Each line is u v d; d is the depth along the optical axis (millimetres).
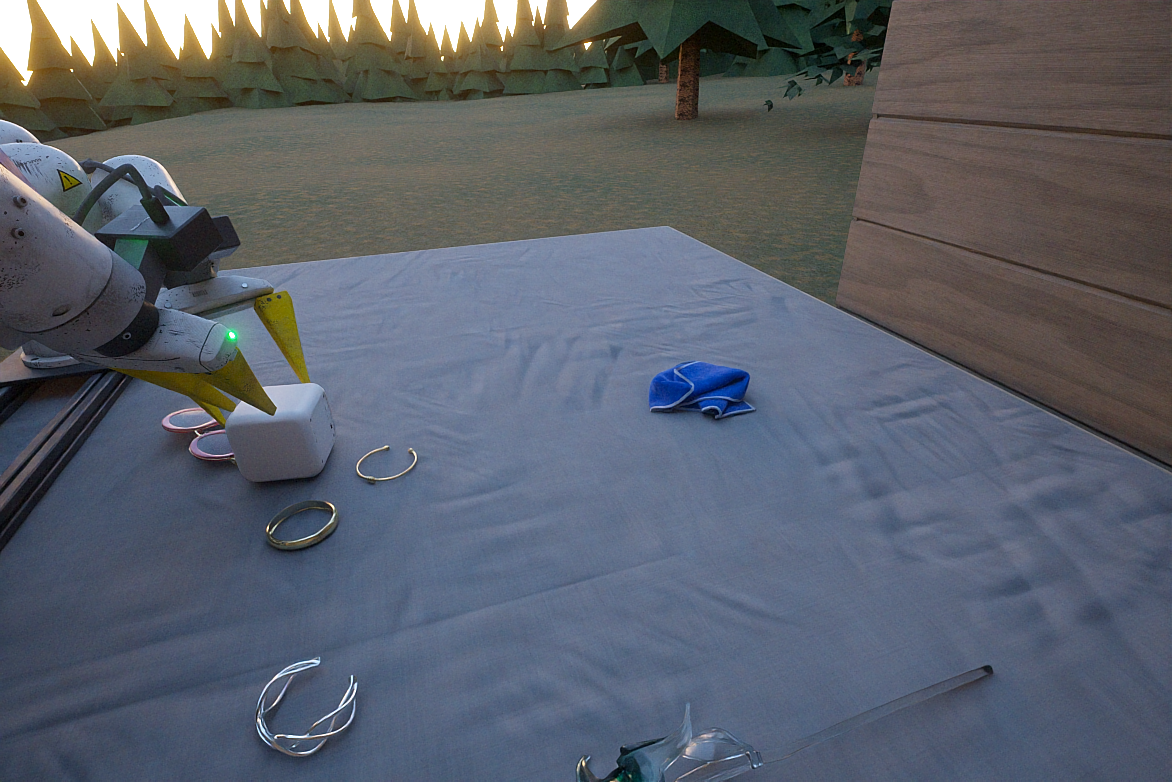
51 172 540
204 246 457
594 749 371
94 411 739
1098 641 434
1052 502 574
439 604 476
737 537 539
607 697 402
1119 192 663
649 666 423
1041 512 561
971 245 846
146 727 388
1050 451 650
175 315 434
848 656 427
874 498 584
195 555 529
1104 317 699
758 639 441
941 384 793
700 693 404
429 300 1124
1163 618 451
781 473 623
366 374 848
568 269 1288
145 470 646
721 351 898
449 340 952
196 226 448
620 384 808
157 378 488
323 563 518
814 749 369
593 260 1347
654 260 1339
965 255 858
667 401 738
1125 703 391
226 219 583
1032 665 418
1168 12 595
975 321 860
